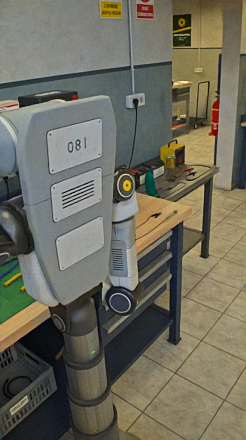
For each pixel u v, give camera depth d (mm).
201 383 1899
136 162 2636
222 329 2251
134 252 1053
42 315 1146
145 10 2289
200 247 3144
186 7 6705
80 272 876
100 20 2018
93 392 1066
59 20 1802
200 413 1740
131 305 1050
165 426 1688
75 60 1955
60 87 1923
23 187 690
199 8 6561
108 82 2201
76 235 828
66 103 681
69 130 702
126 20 2182
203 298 2531
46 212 738
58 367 1795
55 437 1459
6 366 1772
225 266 2868
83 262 874
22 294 1222
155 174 2486
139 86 2445
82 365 1008
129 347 1898
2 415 1418
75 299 907
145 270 1619
